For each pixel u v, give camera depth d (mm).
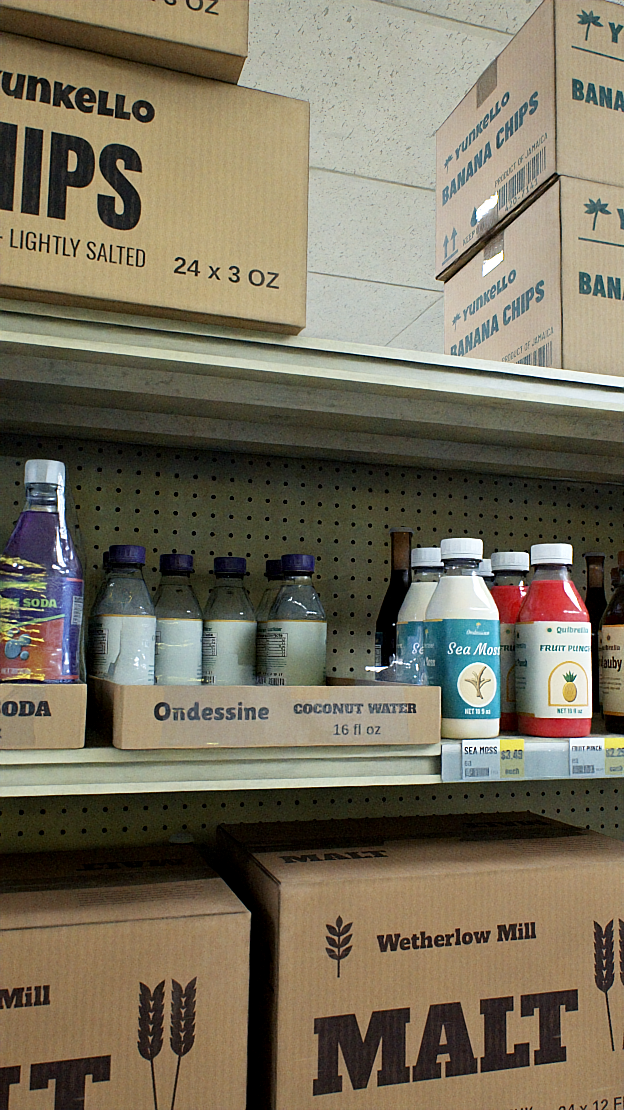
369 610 1279
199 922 732
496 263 1036
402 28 1801
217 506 1226
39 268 705
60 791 695
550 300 918
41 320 733
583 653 875
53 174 716
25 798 1115
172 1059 715
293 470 1265
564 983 828
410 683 919
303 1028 751
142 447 1203
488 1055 799
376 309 3264
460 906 804
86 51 735
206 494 1223
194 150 757
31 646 702
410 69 1927
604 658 939
